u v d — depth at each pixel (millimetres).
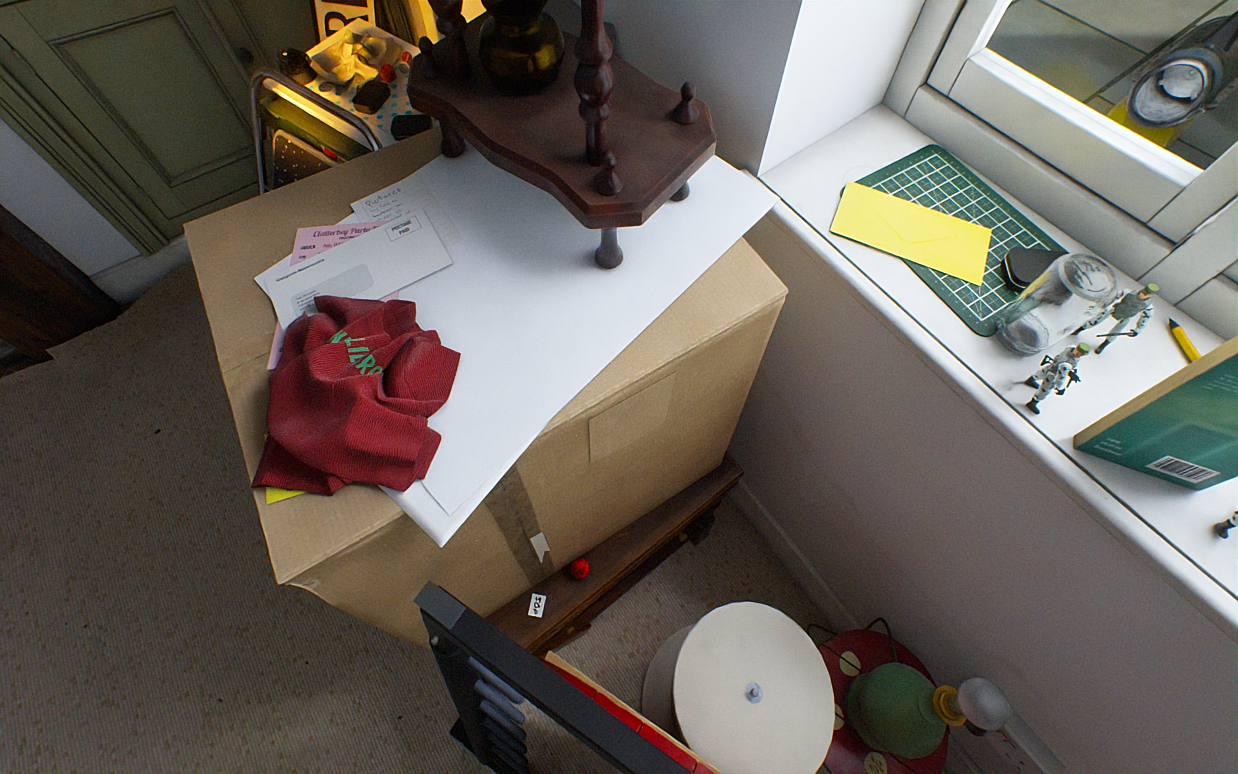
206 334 1800
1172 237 737
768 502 1404
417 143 826
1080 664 801
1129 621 702
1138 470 646
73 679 1340
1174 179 711
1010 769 1076
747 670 947
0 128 1431
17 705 1317
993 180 868
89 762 1264
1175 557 603
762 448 1293
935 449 832
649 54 950
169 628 1391
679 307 689
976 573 887
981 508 812
